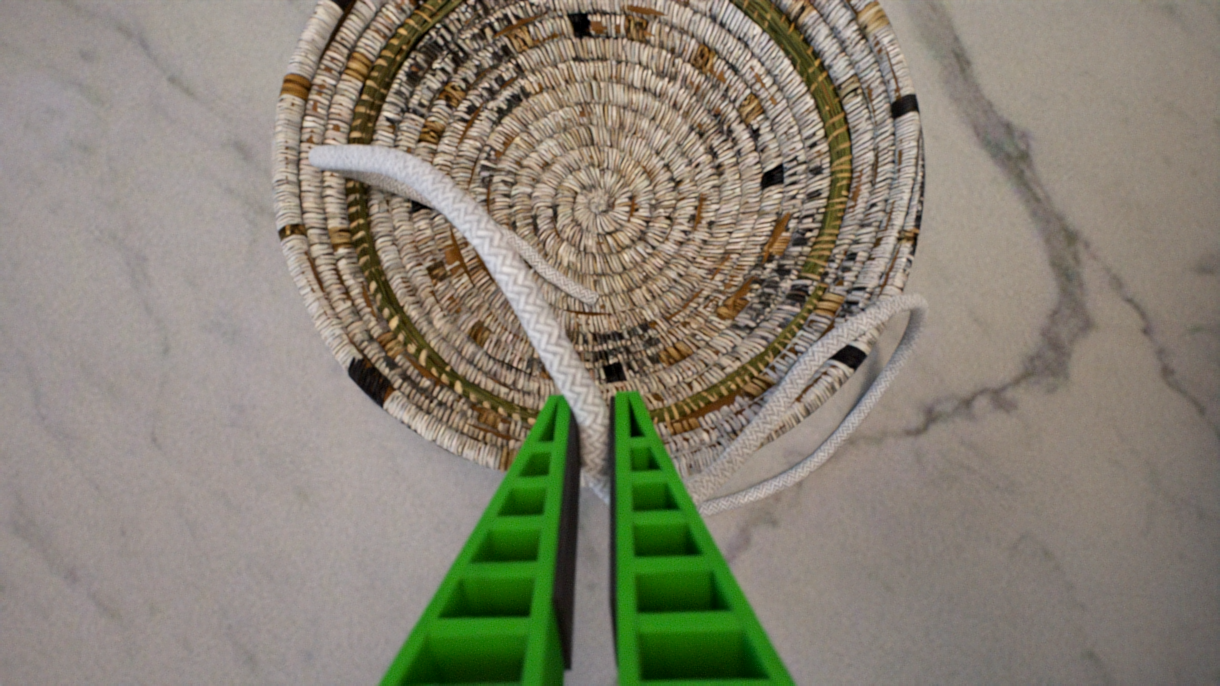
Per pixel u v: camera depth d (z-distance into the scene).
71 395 0.248
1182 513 0.249
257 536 0.243
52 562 0.241
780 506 0.247
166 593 0.240
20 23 0.265
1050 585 0.245
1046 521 0.248
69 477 0.244
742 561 0.244
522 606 0.082
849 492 0.248
